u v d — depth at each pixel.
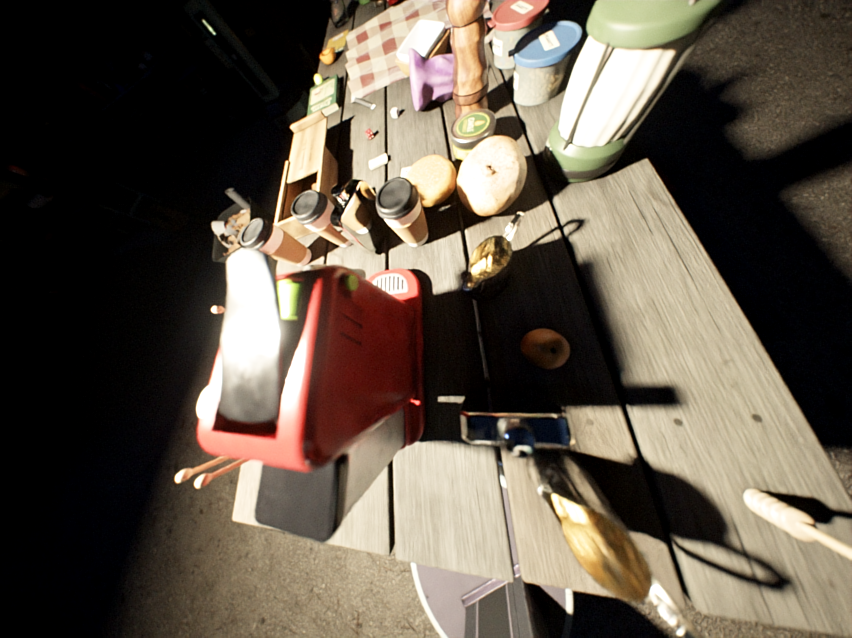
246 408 0.107
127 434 1.522
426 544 0.218
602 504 0.147
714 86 0.997
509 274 0.260
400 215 0.244
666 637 0.561
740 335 0.194
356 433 0.129
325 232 0.323
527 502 0.204
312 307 0.115
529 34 0.323
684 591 0.165
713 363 0.194
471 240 0.314
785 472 0.161
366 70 0.584
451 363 0.268
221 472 0.219
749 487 0.164
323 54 0.664
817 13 0.953
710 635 0.540
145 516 1.238
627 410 0.207
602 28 0.163
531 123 0.348
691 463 0.179
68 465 1.634
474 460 0.228
